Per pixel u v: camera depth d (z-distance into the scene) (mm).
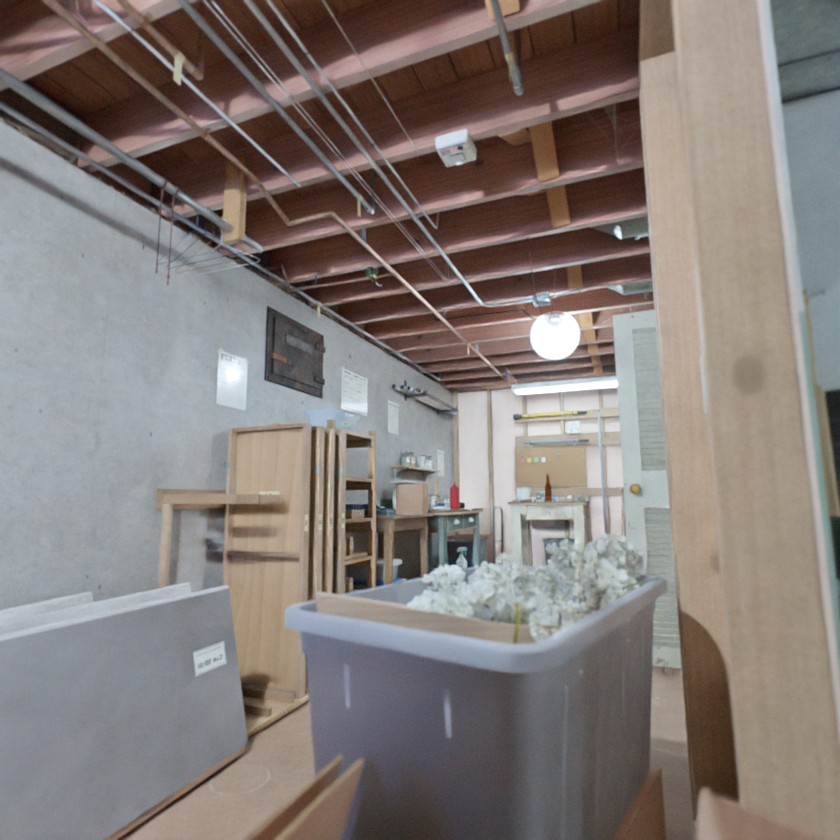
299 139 2220
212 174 2385
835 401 745
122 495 2124
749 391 670
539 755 708
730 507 661
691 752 1325
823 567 618
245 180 2289
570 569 1284
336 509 2756
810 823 592
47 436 1863
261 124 2189
